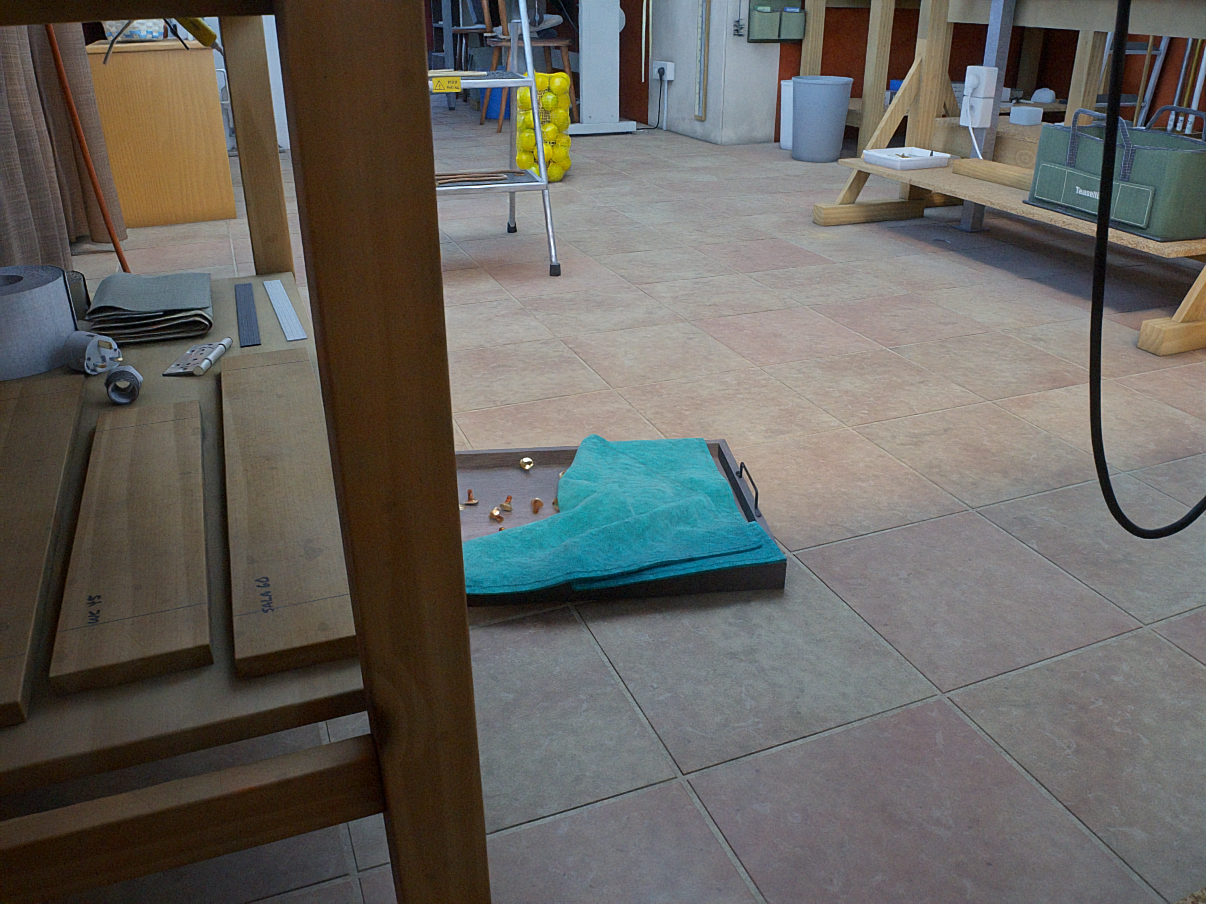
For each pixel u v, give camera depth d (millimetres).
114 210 2645
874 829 833
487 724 956
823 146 4056
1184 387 1776
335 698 607
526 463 1414
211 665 631
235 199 3381
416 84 420
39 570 700
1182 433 1588
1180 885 770
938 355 1925
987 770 895
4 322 1075
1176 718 955
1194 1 2178
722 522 1270
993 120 2797
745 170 3895
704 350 1945
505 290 2334
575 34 5981
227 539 777
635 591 1152
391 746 564
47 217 1881
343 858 803
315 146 414
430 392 482
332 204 427
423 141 431
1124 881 776
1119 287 2389
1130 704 976
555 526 1231
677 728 951
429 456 497
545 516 1309
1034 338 2024
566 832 832
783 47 4446
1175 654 1050
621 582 1123
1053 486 1415
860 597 1157
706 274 2462
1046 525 1311
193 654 623
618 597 1154
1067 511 1347
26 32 1973
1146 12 2302
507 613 1128
